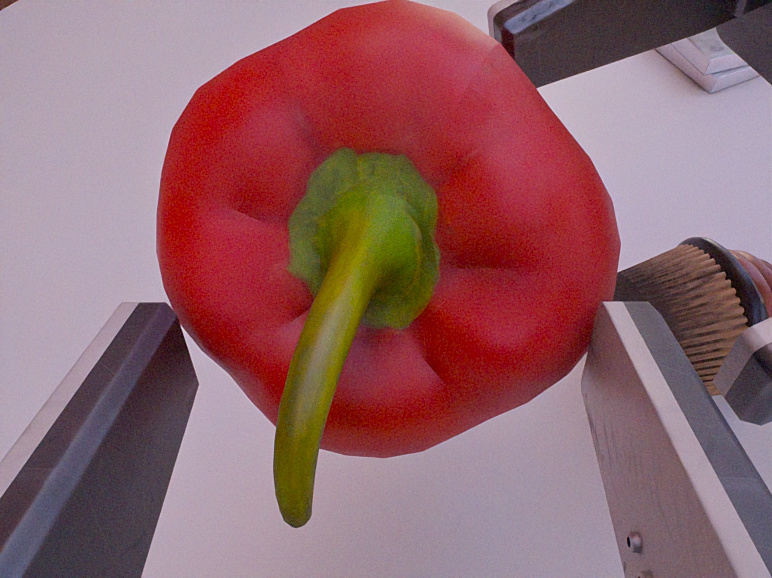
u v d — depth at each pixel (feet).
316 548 0.755
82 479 0.232
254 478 0.808
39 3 1.511
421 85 0.301
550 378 0.327
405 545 0.754
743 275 0.718
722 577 0.191
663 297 0.741
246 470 0.814
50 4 1.507
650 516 0.249
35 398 0.884
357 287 0.285
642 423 0.258
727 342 0.718
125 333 0.299
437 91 0.300
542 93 1.255
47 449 0.234
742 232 1.027
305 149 0.324
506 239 0.303
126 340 0.294
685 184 1.095
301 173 0.329
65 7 1.497
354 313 0.279
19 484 0.220
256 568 0.743
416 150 0.314
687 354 0.728
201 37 1.406
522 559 0.741
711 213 1.054
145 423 0.286
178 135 0.336
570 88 1.262
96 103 1.276
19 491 0.217
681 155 1.138
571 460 0.810
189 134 0.328
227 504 0.789
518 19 0.414
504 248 0.307
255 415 0.860
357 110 0.308
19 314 0.971
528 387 0.323
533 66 0.445
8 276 1.016
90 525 0.238
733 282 0.724
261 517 0.778
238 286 0.333
